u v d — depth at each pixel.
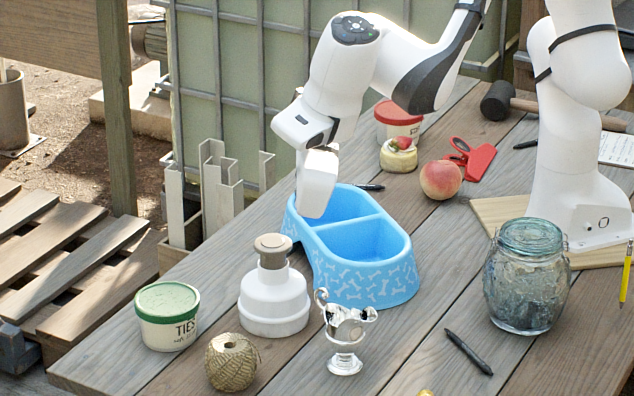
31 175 4.201
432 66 1.724
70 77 4.951
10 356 3.110
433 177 2.347
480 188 2.433
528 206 2.264
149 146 4.397
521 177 2.475
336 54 1.678
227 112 3.442
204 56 3.397
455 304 2.071
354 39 1.671
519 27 3.172
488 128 2.676
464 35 1.753
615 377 1.890
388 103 2.610
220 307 2.061
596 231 2.223
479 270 2.170
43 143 4.418
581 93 2.024
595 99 2.018
